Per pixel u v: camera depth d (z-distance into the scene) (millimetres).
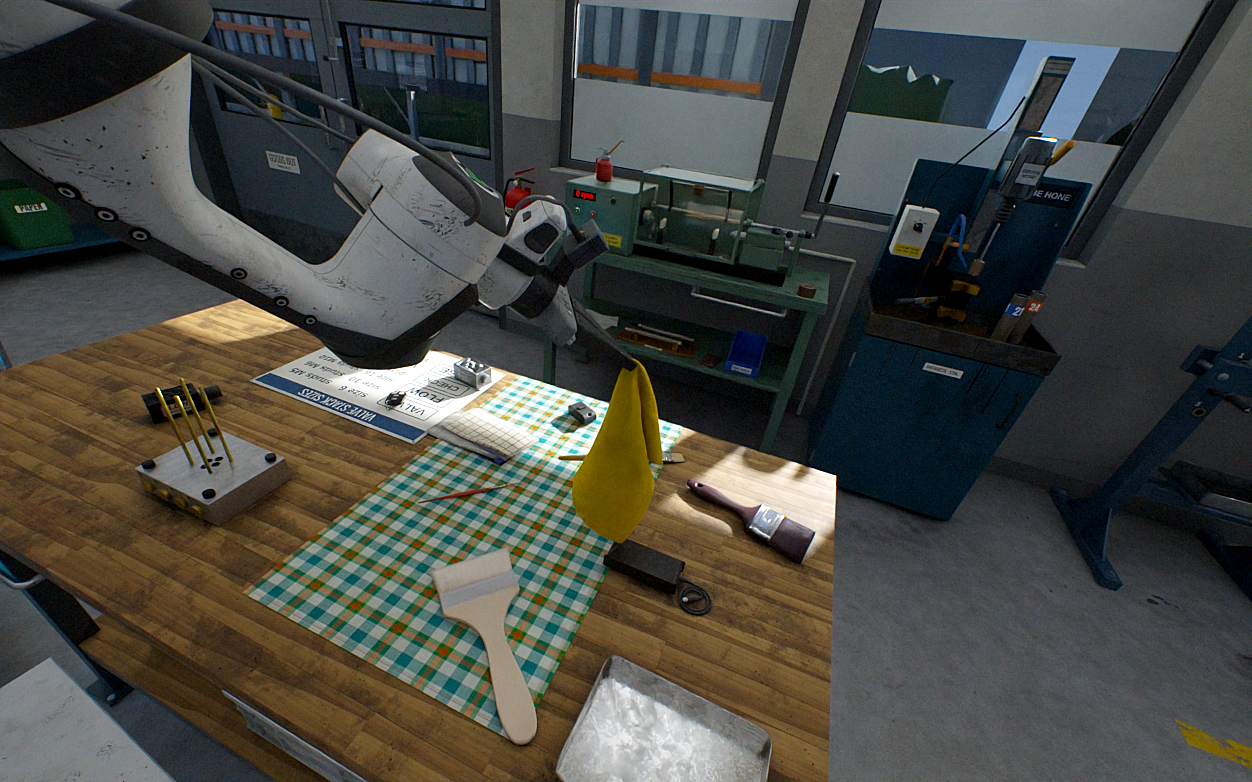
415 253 356
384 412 985
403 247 354
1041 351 1694
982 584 1886
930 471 2047
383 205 355
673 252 2049
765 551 788
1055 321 2118
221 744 1040
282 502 765
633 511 708
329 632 601
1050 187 1876
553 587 689
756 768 527
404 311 372
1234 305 1880
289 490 787
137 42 198
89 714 488
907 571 1900
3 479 744
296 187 3580
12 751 457
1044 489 2448
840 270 2345
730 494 894
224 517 720
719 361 2311
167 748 1179
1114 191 1929
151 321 2889
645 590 702
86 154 217
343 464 851
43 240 3179
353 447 890
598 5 2319
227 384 1010
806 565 773
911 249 1939
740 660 629
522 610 654
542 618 647
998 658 1625
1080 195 1852
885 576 1867
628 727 547
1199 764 1409
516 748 520
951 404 1890
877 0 1929
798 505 889
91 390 946
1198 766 1404
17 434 826
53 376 970
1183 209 1810
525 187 2755
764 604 704
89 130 210
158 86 215
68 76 191
